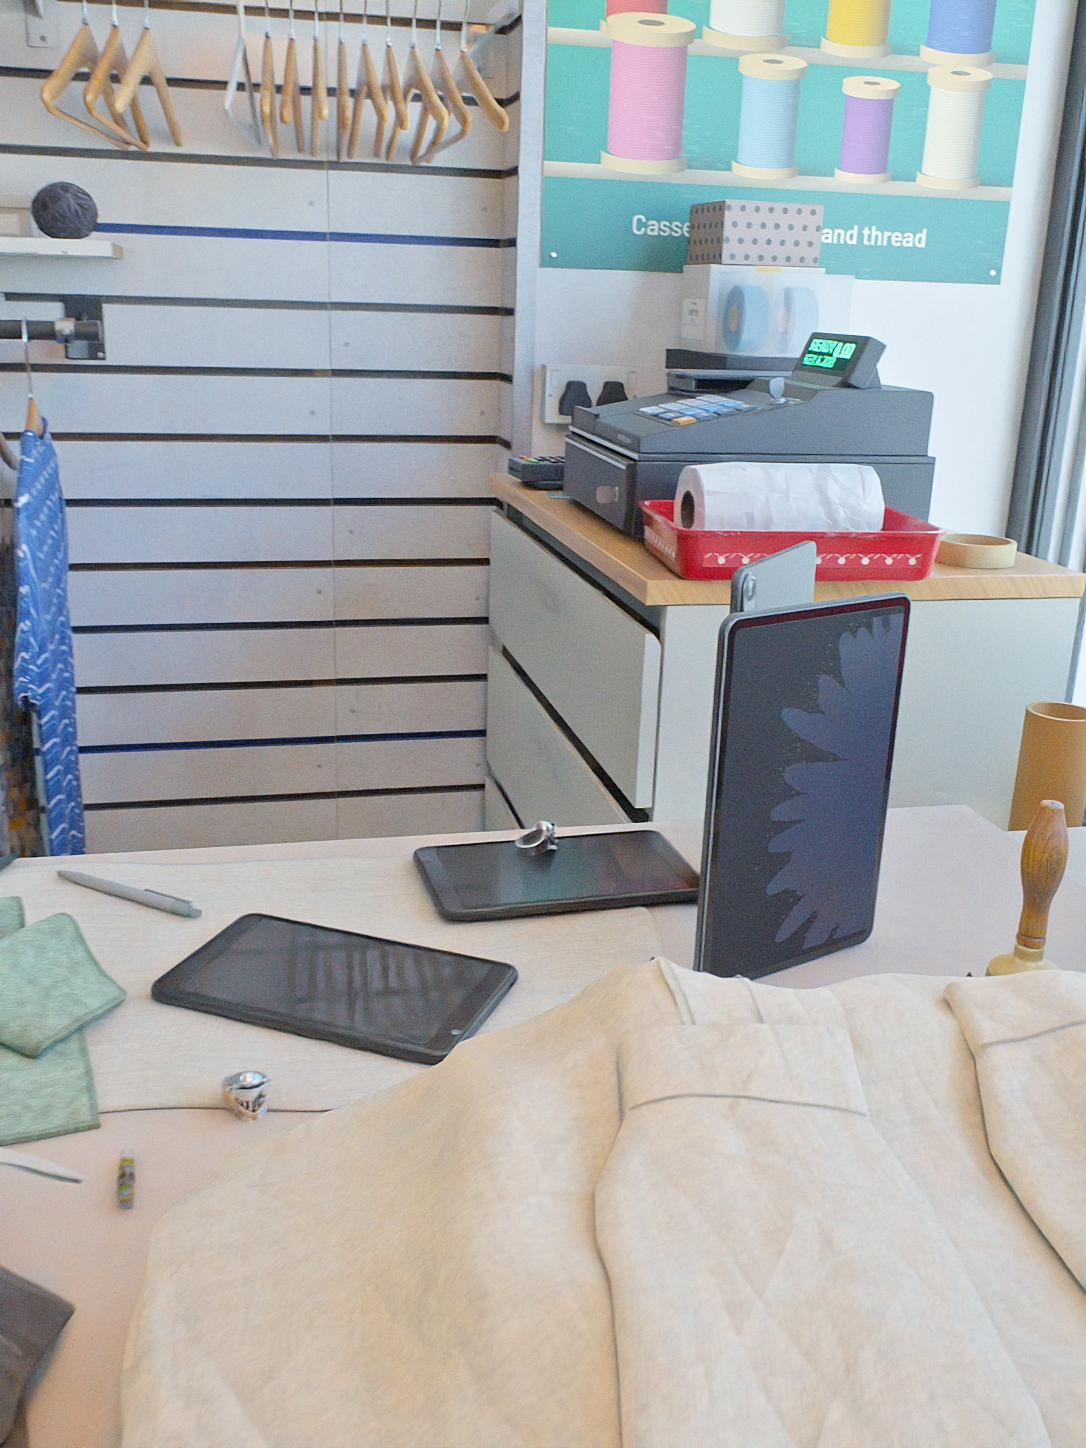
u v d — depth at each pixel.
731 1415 0.341
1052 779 1.296
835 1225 0.410
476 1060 0.545
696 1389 0.347
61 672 1.777
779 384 1.501
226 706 2.207
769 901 0.877
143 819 2.234
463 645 2.266
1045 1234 0.431
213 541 2.122
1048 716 1.289
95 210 1.777
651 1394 0.346
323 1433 0.375
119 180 1.937
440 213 2.049
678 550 1.296
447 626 2.250
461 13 1.971
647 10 1.910
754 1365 0.356
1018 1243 0.431
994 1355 0.369
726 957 0.868
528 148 1.933
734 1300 0.373
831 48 1.983
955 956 0.935
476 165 2.040
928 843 1.131
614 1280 0.376
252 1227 0.482
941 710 1.422
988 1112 0.478
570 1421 0.351
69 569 2.100
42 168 1.911
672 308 2.050
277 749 2.249
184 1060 0.777
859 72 2.003
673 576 1.323
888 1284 0.385
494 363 2.136
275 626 2.200
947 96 2.043
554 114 1.924
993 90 2.056
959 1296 0.392
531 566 1.803
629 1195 0.426
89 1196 0.660
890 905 1.011
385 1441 0.367
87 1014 0.794
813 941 0.914
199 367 2.039
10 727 1.838
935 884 1.051
